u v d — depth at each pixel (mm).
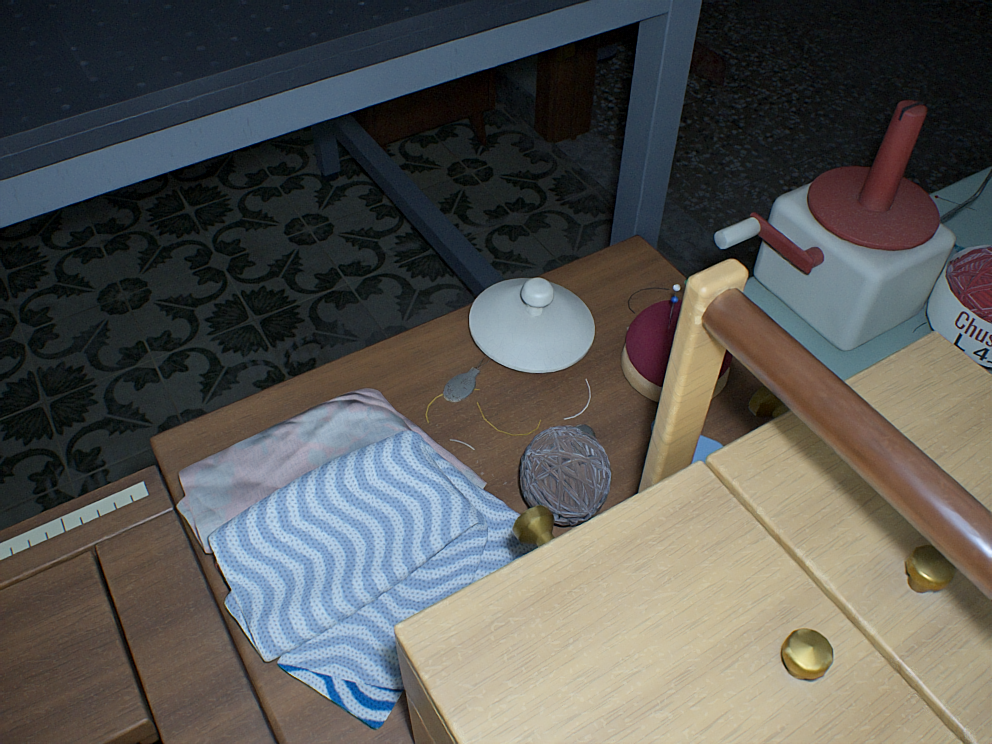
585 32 749
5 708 427
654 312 530
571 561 317
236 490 471
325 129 1873
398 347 564
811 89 2245
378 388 541
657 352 512
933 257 603
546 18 716
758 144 2076
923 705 281
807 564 317
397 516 444
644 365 519
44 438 1488
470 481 476
